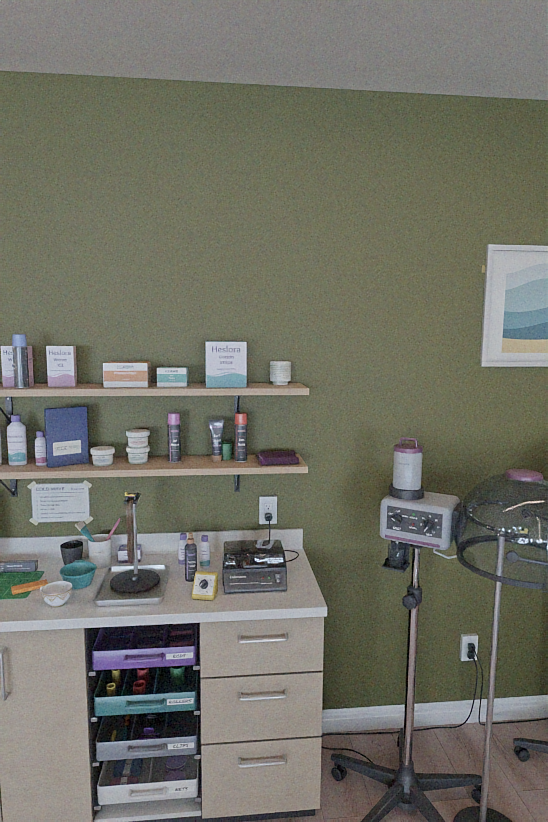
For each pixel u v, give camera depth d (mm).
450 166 2240
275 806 1983
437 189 2247
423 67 1975
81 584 1990
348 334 2289
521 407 2413
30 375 2054
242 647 1886
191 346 2228
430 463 2404
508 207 2288
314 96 2148
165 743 1932
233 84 2111
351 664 2495
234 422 2289
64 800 1894
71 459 2099
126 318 2187
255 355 2260
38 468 2047
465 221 2277
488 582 2511
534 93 2184
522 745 2340
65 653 1823
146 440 2133
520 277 2323
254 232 2194
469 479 2433
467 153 2240
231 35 1770
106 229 2134
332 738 2478
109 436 2242
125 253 2153
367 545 2425
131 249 2154
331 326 2277
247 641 1844
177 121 2108
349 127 2178
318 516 2383
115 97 2074
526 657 2585
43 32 1760
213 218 2170
